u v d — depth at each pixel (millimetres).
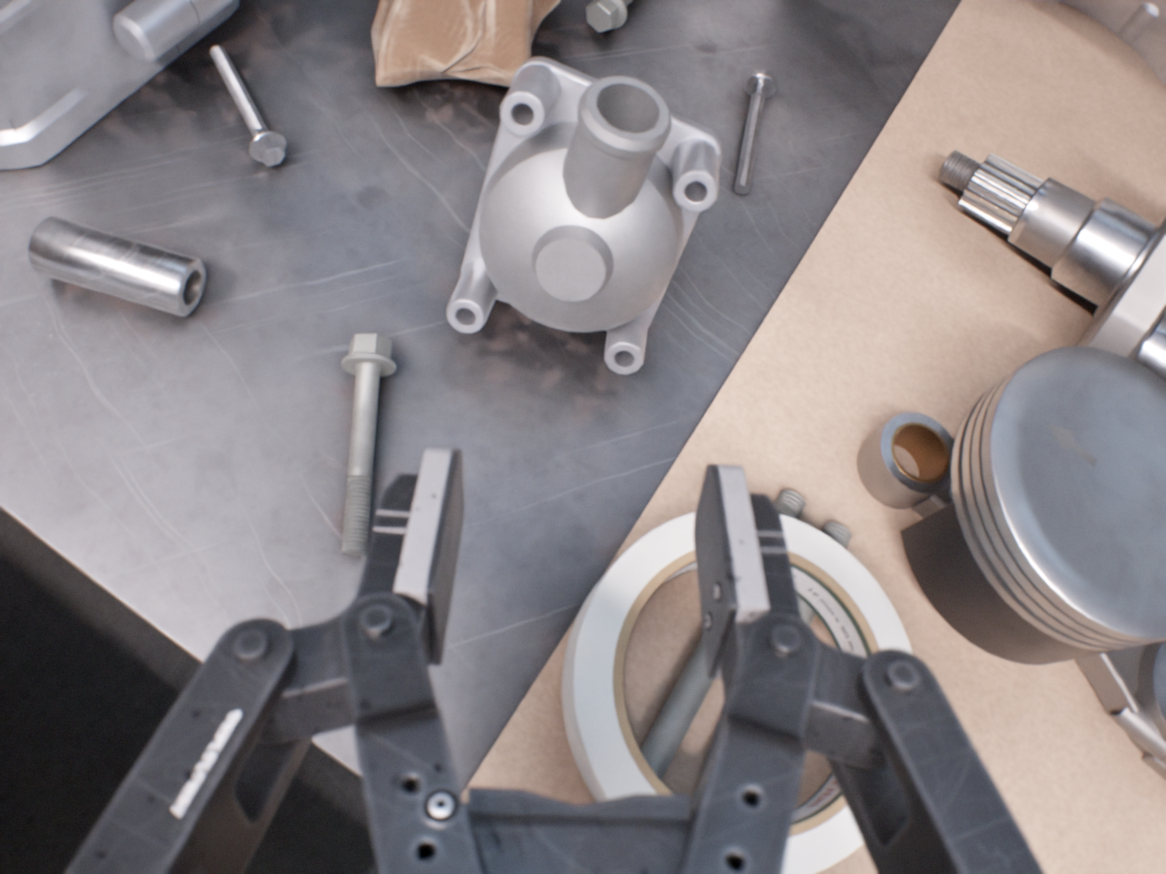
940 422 310
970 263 343
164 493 249
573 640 232
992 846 109
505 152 258
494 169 262
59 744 1063
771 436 294
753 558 147
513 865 105
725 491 159
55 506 241
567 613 259
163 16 270
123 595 236
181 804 106
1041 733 272
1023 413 239
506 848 107
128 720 1092
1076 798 265
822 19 385
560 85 244
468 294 264
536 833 108
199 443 257
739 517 154
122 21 265
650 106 216
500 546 263
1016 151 375
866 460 289
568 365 291
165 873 99
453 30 305
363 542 248
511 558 262
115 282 255
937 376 318
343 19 331
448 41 304
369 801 104
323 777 1114
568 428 282
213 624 238
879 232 339
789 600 146
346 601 248
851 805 136
